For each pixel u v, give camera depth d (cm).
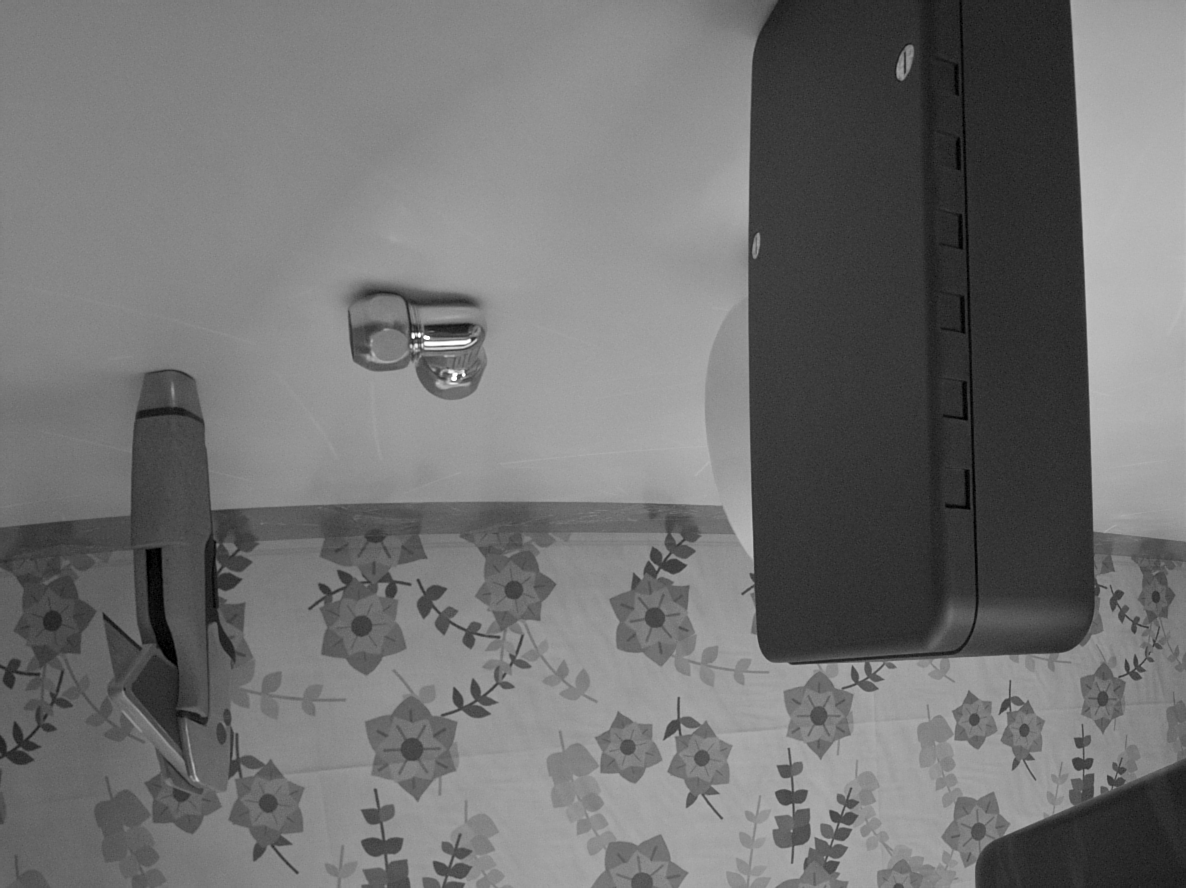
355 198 16.6
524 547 66.1
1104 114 16.9
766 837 81.8
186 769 25.5
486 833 67.2
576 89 14.5
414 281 21.6
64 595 46.2
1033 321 10.1
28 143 10.2
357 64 12.0
